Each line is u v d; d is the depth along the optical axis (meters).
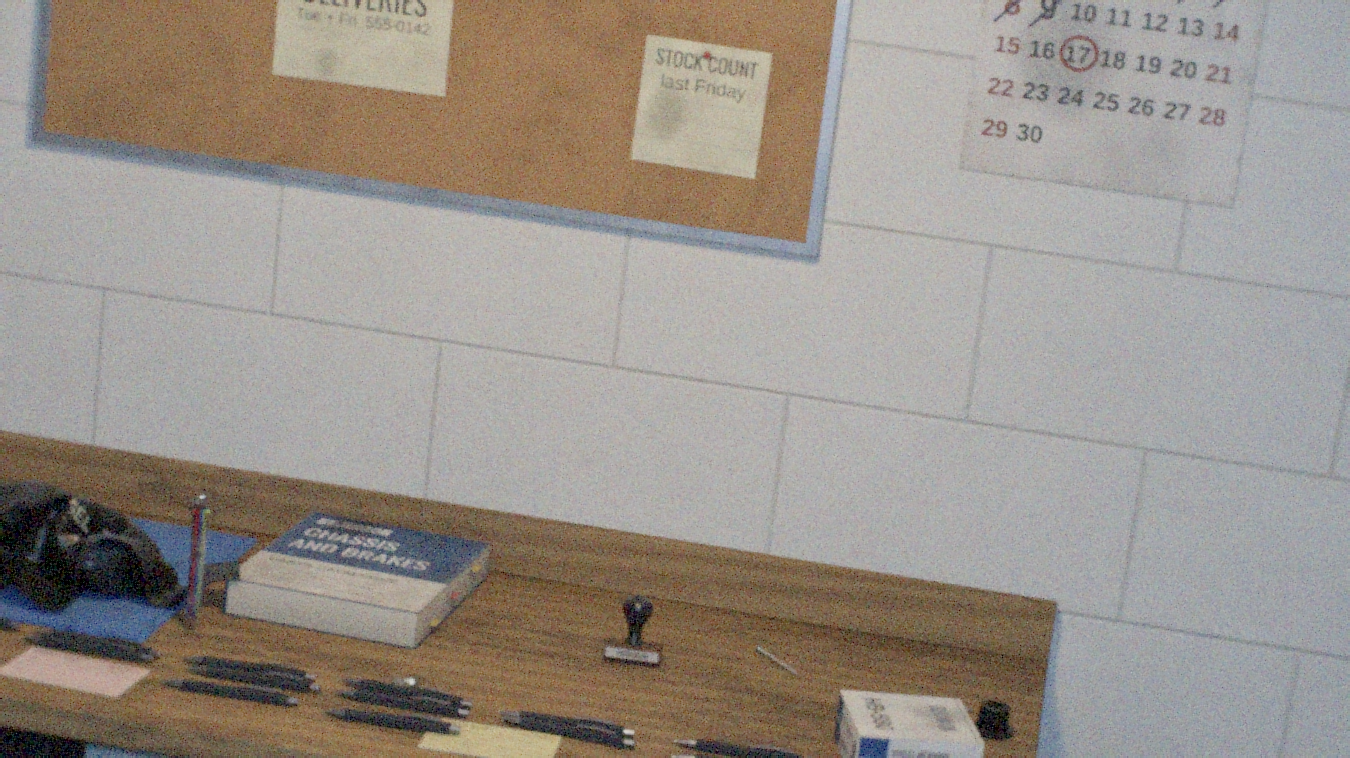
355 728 2.795
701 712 2.952
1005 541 3.246
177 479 3.359
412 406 3.325
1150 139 3.119
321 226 3.295
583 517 3.321
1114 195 3.142
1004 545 3.248
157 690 2.831
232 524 3.360
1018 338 3.193
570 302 3.267
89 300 3.360
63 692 2.796
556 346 3.281
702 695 3.002
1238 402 3.169
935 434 3.232
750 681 3.062
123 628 2.980
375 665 2.973
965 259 3.184
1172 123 3.111
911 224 3.185
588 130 3.200
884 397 3.233
